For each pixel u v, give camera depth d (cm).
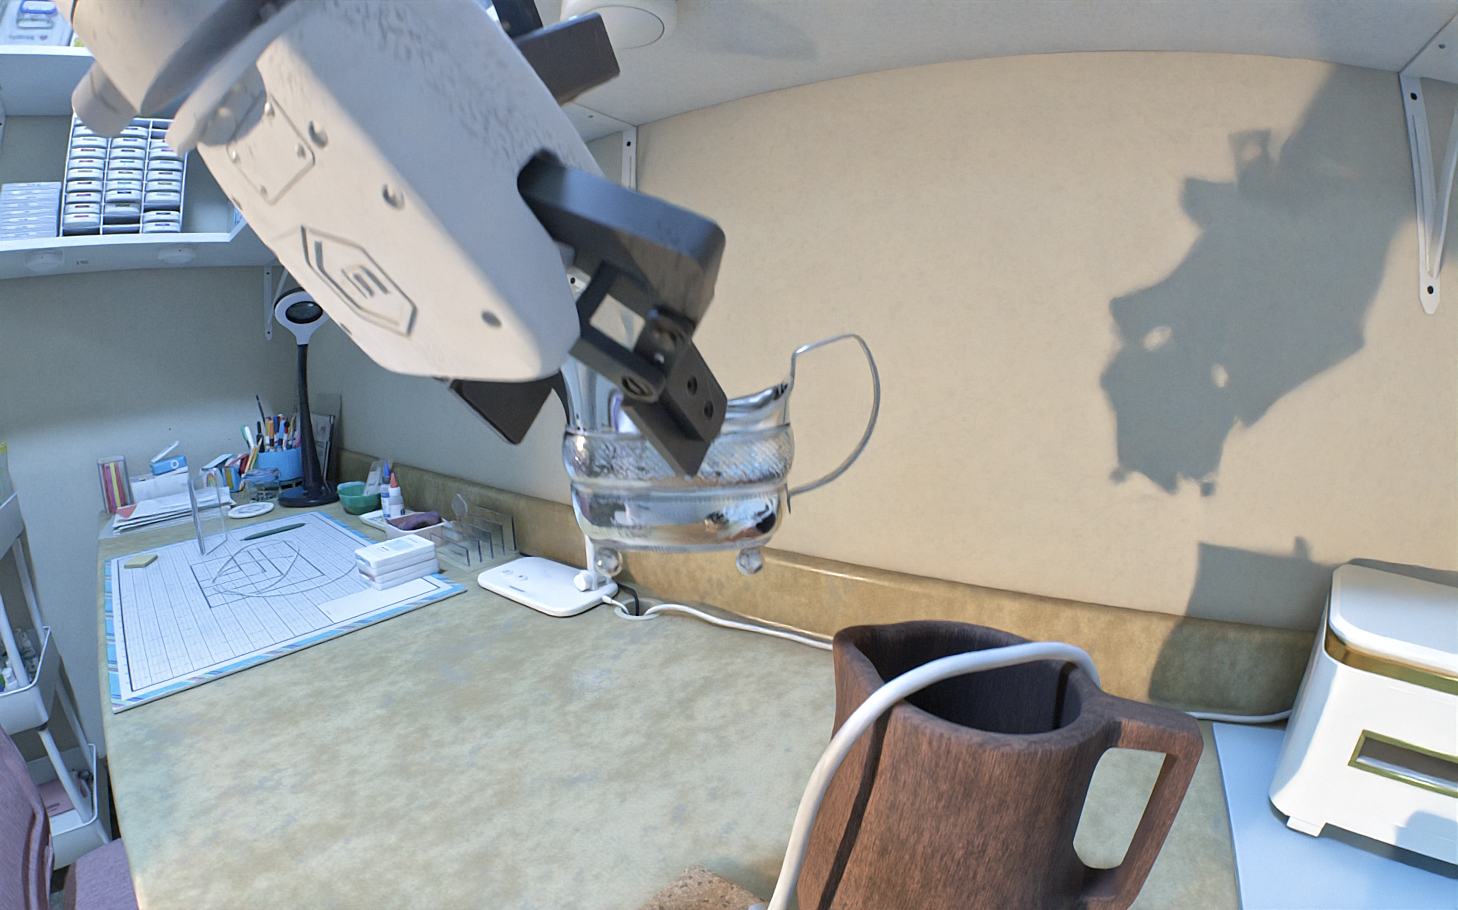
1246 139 35.3
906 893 18.0
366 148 8.6
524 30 14.2
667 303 13.1
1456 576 29.3
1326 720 24.8
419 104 8.8
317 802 31.3
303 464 112.6
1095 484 47.2
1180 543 43.8
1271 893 21.7
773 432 21.5
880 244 53.9
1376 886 18.5
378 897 25.0
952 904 17.4
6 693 48.2
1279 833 26.0
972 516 53.5
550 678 52.4
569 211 11.4
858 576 58.3
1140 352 43.6
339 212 10.1
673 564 70.5
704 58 48.4
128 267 88.4
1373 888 18.5
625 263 12.4
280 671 46.6
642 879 30.0
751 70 51.2
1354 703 23.4
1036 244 46.6
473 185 10.2
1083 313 45.6
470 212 10.3
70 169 58.6
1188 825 30.0
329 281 13.0
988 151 47.1
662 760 41.7
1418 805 18.7
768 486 22.0
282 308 88.7
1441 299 28.1
